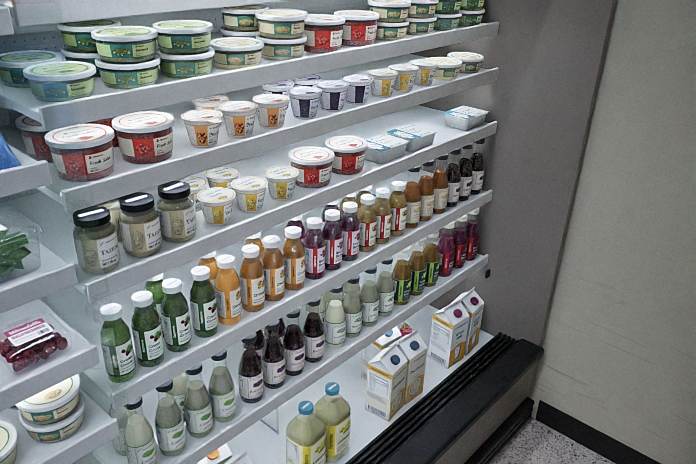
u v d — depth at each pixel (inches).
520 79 80.17
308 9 78.42
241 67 52.97
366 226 69.95
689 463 83.86
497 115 84.09
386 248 72.07
